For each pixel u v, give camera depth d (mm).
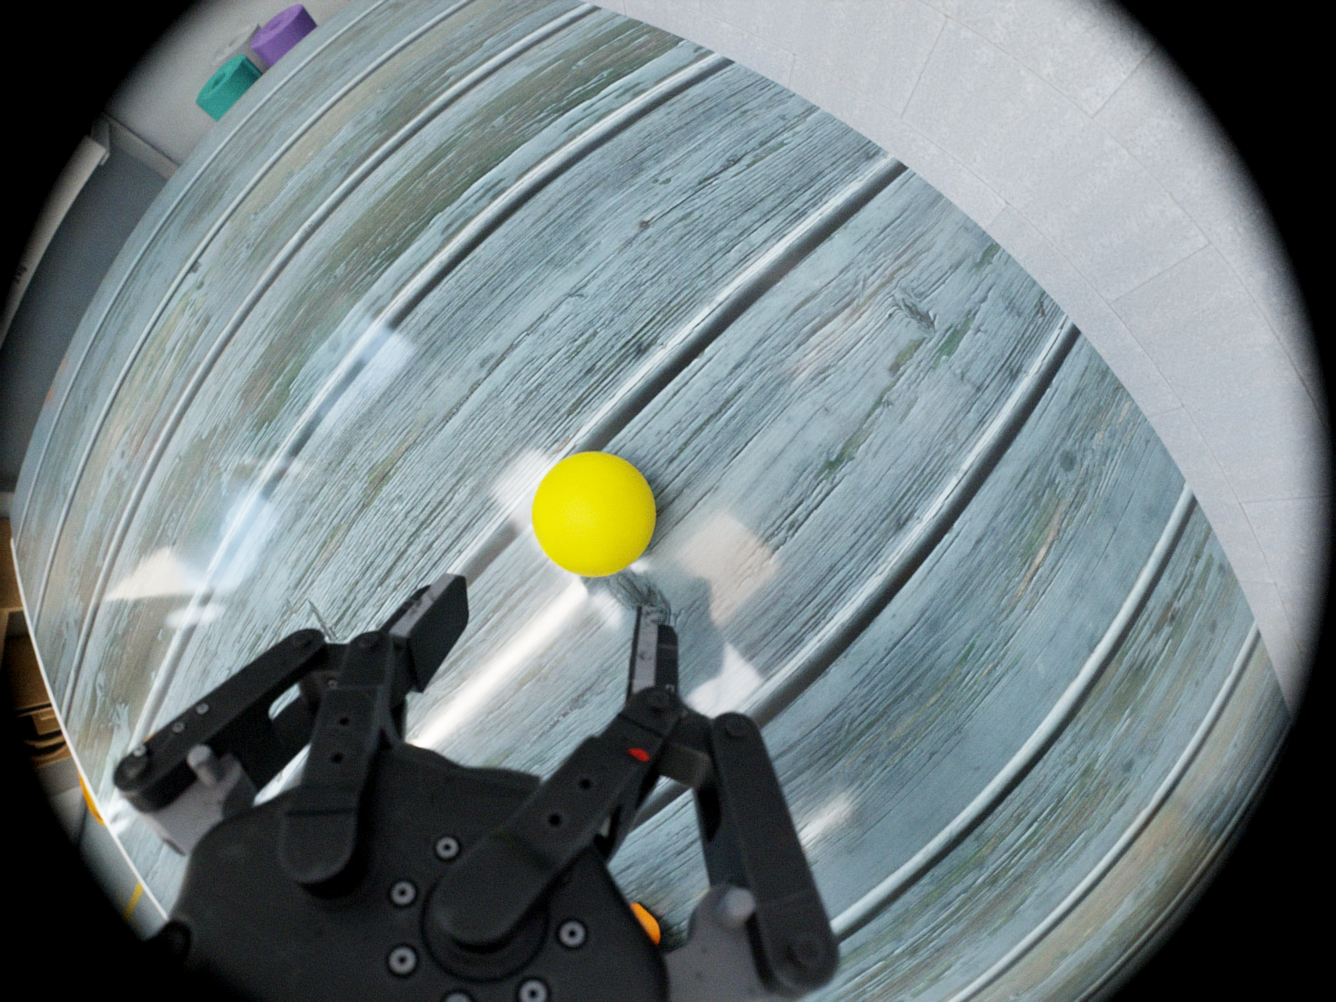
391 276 284
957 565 235
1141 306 180
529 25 303
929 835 220
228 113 352
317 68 335
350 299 286
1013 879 208
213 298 309
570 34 296
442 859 51
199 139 643
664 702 92
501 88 295
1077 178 162
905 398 245
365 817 52
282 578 273
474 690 253
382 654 91
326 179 305
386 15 334
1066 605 224
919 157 243
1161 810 195
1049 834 208
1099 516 226
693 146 272
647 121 277
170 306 319
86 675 299
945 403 243
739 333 257
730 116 272
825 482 246
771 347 255
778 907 50
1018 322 242
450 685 255
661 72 282
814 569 243
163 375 309
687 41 284
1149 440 225
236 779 55
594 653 249
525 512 259
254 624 273
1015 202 210
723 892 58
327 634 266
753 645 242
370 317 282
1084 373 234
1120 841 198
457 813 60
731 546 248
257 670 74
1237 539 192
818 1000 212
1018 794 216
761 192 264
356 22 340
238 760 64
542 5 306
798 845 61
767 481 249
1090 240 183
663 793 239
